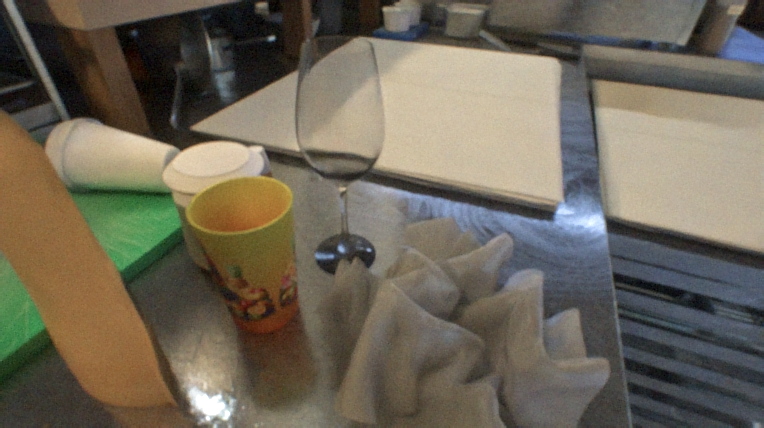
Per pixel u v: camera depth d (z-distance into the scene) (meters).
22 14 0.582
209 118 0.703
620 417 0.303
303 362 0.333
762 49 1.360
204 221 0.321
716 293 0.689
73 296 0.237
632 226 0.684
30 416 0.290
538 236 0.481
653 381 0.856
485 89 0.877
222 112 0.727
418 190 0.558
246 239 0.280
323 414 0.298
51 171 0.174
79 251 0.212
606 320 0.379
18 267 0.232
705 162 0.854
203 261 0.397
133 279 0.404
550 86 0.908
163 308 0.375
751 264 0.615
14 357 0.315
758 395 0.777
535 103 0.814
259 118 0.709
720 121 1.051
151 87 0.872
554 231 0.490
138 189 0.478
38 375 0.317
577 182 0.589
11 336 0.325
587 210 0.530
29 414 0.292
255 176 0.336
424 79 0.924
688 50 1.315
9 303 0.352
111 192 0.500
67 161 0.444
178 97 0.729
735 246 0.633
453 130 0.691
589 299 0.400
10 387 0.308
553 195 0.528
